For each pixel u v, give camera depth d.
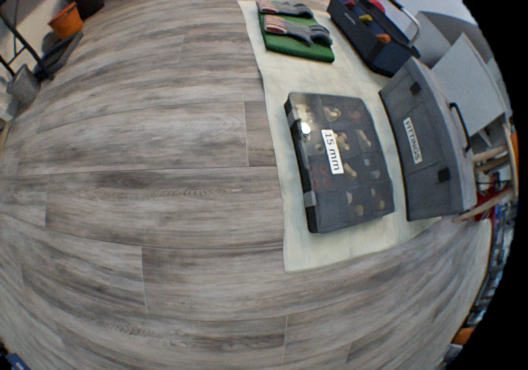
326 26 0.567
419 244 0.333
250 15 0.557
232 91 0.443
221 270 0.337
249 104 0.433
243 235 0.356
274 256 0.345
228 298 0.322
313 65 0.480
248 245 0.351
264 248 0.349
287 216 0.364
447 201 0.203
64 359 0.194
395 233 0.347
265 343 0.289
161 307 0.311
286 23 0.457
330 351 0.268
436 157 0.248
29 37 0.355
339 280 0.326
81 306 0.291
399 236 0.344
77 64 0.509
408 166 0.361
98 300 0.303
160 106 0.432
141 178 0.384
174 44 0.501
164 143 0.405
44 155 0.400
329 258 0.339
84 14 0.622
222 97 0.438
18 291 0.251
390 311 0.283
